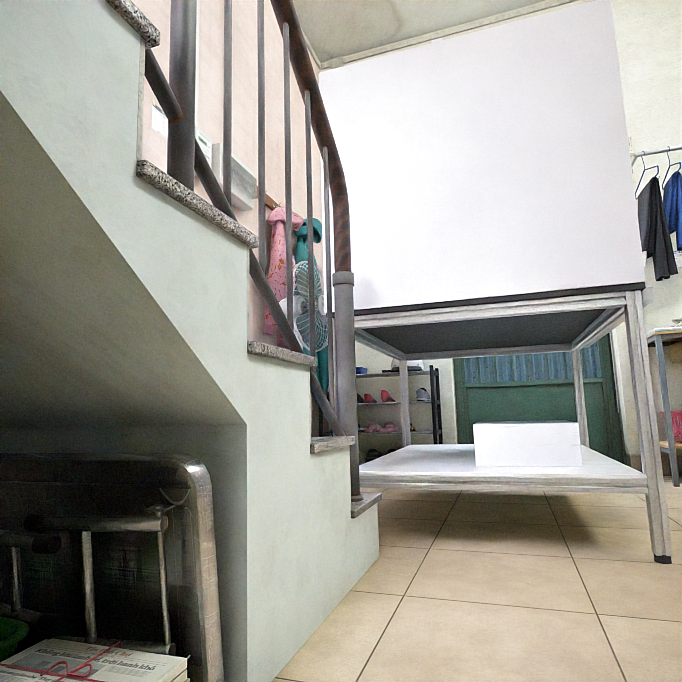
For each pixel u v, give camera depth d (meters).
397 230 1.630
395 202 1.645
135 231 0.557
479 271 1.526
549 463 1.558
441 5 3.470
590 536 1.583
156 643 0.691
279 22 1.165
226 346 0.723
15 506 0.818
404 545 1.539
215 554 0.693
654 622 0.947
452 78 1.636
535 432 1.583
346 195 1.462
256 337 2.631
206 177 0.779
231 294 0.747
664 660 0.806
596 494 2.328
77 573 0.776
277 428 0.862
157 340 0.640
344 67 1.775
